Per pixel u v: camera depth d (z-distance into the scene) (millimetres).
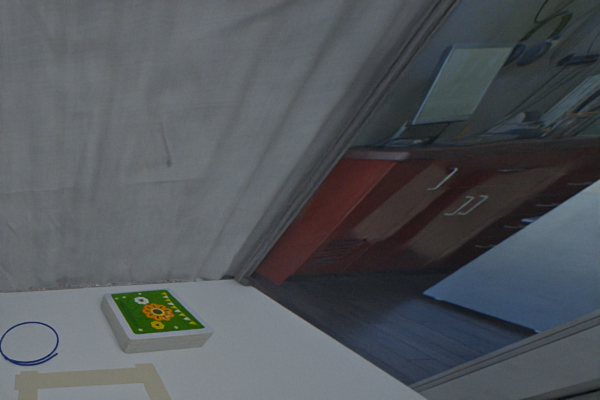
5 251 483
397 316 1384
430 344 1198
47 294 537
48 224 444
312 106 326
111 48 285
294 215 410
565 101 1254
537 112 1308
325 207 1439
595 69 1243
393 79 288
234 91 313
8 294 549
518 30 1146
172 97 321
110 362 359
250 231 452
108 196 419
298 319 410
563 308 1125
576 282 1090
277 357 345
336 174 1379
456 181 1205
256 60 295
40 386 331
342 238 1443
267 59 298
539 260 1158
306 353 348
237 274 523
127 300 427
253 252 481
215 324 414
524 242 1184
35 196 410
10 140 350
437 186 1198
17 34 277
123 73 307
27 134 348
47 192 401
